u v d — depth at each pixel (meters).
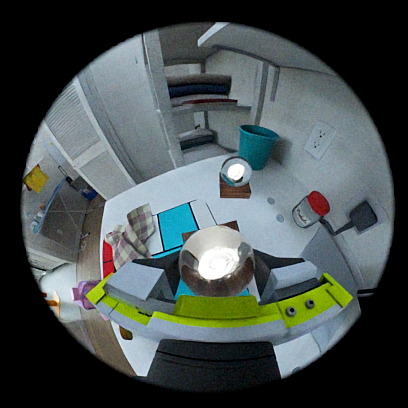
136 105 0.567
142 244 0.202
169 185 0.314
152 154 1.059
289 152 0.295
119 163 0.752
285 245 0.196
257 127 0.288
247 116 0.377
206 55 0.229
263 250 0.197
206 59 0.274
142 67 0.302
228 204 0.265
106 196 0.942
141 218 0.246
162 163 1.218
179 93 0.303
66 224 0.868
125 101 0.484
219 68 0.280
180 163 0.372
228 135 0.591
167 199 0.284
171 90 0.272
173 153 0.327
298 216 0.202
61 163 0.792
